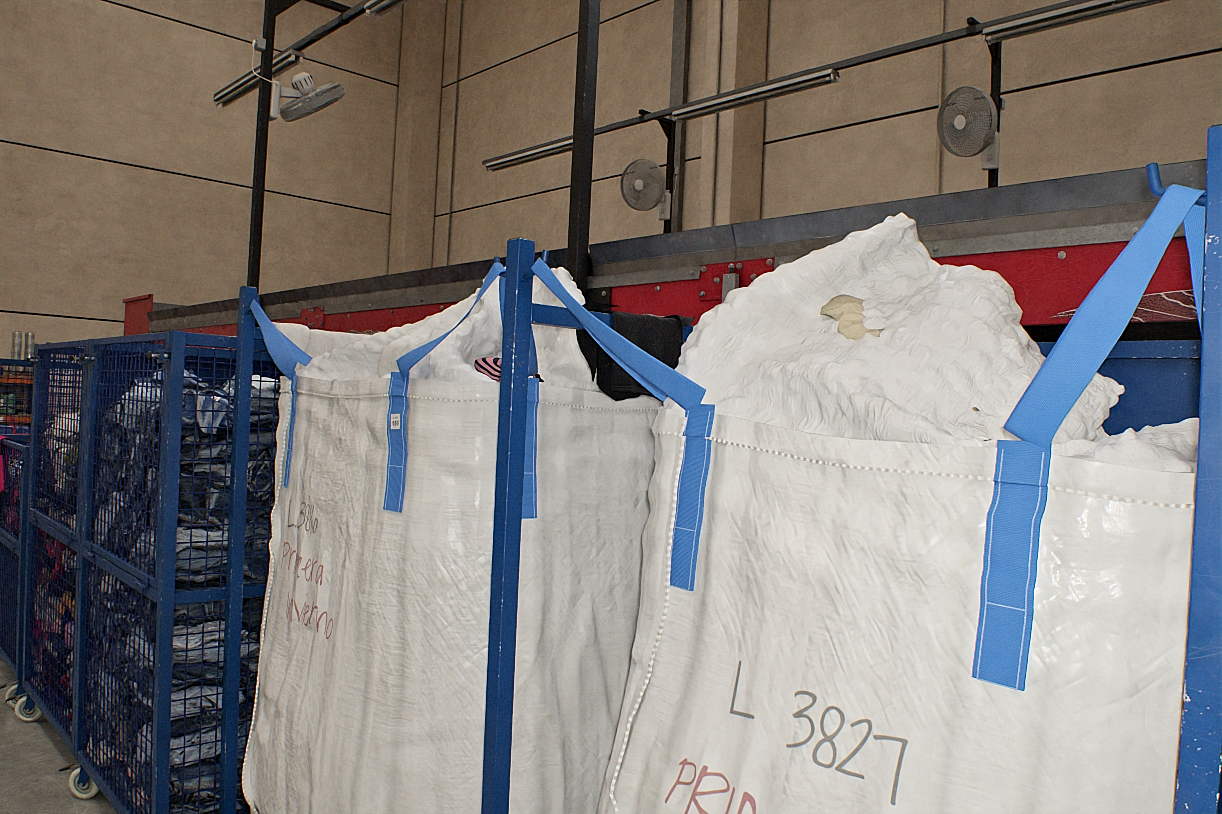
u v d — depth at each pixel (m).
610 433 2.263
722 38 9.203
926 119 8.071
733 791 1.362
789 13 9.214
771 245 2.765
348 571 2.184
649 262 3.142
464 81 13.528
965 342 1.427
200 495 2.827
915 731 1.172
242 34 12.308
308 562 2.345
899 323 1.525
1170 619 1.034
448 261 13.639
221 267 12.237
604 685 2.186
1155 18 6.695
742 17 9.119
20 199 10.570
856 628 1.252
